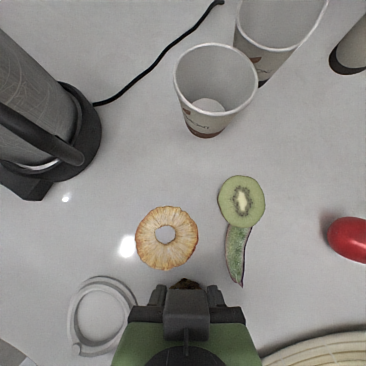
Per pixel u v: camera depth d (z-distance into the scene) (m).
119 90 0.286
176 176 0.266
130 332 0.135
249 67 0.195
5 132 0.151
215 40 0.300
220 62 0.216
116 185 0.264
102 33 0.303
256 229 0.256
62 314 0.239
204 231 0.255
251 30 0.249
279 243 0.253
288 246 0.253
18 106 0.146
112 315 0.228
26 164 0.209
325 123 0.279
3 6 0.302
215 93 0.264
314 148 0.273
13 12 0.302
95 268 0.248
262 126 0.278
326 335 0.230
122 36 0.302
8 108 0.124
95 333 0.224
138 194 0.263
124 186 0.264
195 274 0.247
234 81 0.227
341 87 0.288
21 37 0.298
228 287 0.245
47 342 0.235
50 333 0.236
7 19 0.300
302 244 0.253
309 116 0.281
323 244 0.253
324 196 0.263
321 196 0.263
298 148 0.273
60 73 0.291
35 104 0.157
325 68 0.293
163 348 0.123
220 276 0.247
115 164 0.269
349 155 0.272
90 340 0.224
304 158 0.271
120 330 0.222
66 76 0.290
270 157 0.271
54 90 0.179
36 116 0.161
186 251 0.248
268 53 0.201
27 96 0.149
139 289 0.244
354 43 0.266
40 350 0.235
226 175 0.267
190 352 0.112
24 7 0.304
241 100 0.222
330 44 0.299
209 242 0.253
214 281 0.246
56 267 0.247
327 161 0.270
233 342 0.127
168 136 0.275
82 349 0.217
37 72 0.161
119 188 0.264
